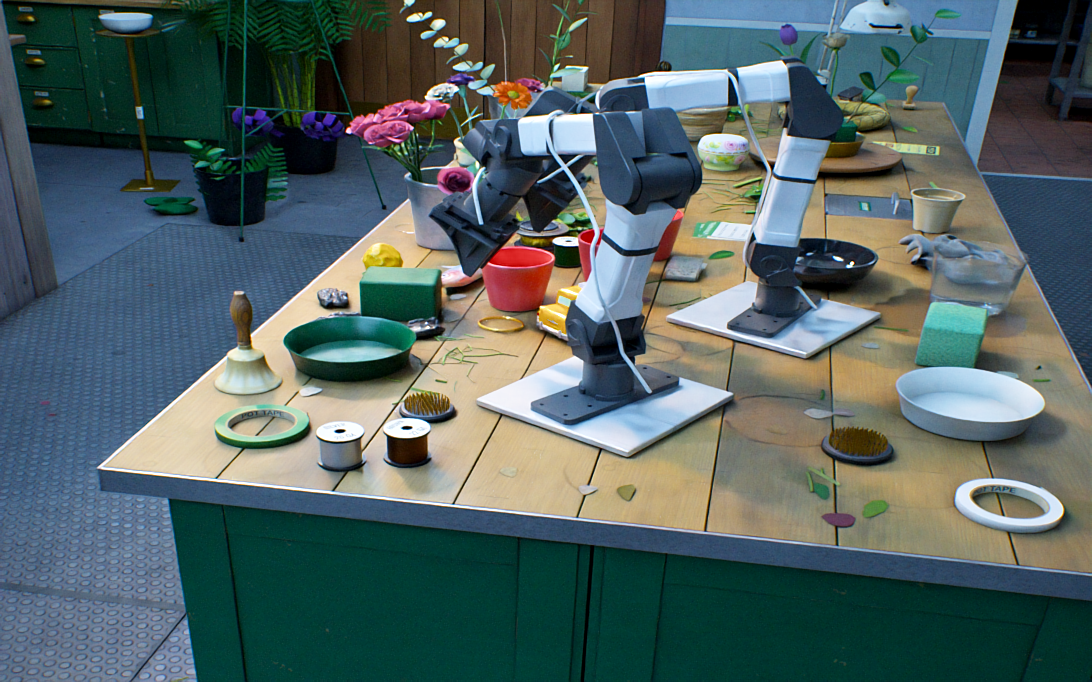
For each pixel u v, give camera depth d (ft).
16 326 12.269
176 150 19.266
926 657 4.480
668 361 5.553
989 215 7.932
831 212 7.916
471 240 5.357
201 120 18.682
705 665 4.687
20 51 18.575
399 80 19.914
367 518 4.399
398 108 6.639
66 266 14.034
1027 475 4.623
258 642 5.043
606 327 4.833
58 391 10.875
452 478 4.483
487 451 4.688
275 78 17.618
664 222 4.522
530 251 6.191
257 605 4.930
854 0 17.833
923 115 10.890
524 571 4.575
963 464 4.692
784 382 5.368
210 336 12.154
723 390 5.272
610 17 18.797
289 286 13.562
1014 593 4.245
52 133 19.483
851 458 4.658
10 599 7.926
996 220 7.828
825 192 8.369
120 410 10.550
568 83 11.503
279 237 15.207
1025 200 17.777
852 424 4.993
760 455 4.717
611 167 4.361
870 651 4.510
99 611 7.829
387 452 4.583
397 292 5.837
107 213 16.019
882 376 5.457
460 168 6.332
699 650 4.652
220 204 15.445
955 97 18.309
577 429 4.802
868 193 8.367
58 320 12.447
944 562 4.070
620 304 4.778
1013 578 4.056
